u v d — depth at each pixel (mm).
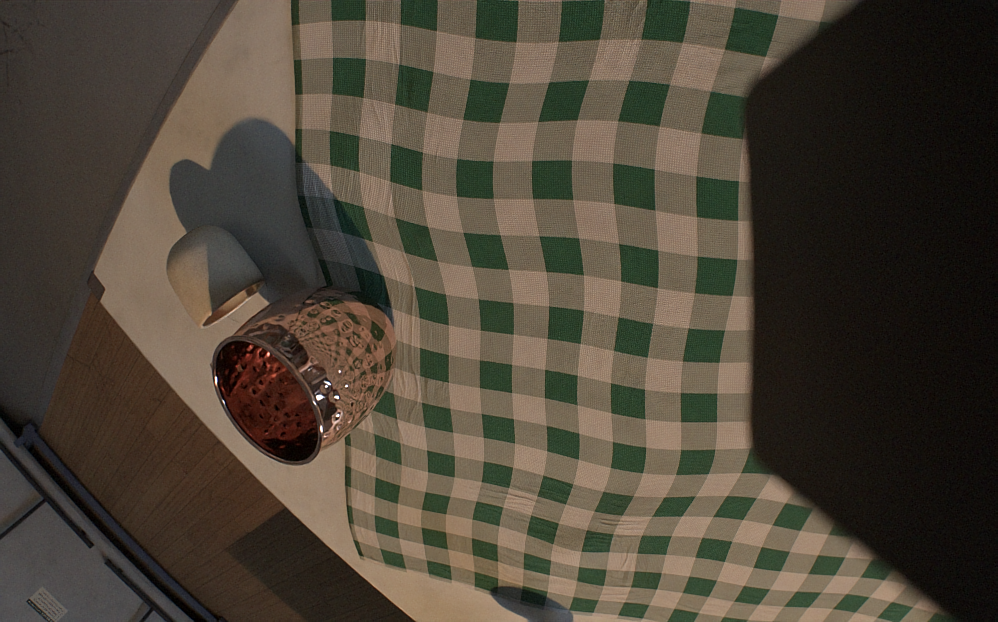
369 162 349
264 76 345
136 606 2129
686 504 396
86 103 1297
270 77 344
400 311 391
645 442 383
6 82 1350
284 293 413
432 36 308
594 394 377
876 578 381
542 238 342
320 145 353
